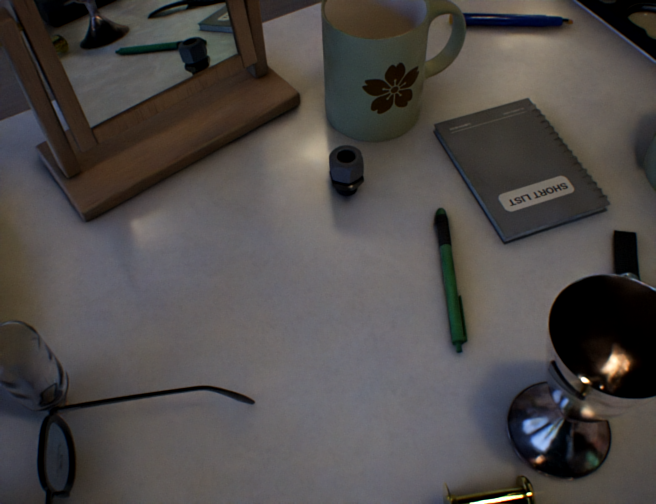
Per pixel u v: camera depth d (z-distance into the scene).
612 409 0.386
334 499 0.482
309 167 0.666
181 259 0.609
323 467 0.496
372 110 0.649
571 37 0.766
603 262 0.589
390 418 0.516
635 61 0.739
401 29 0.675
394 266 0.595
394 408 0.520
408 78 0.630
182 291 0.589
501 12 0.796
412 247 0.606
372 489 0.485
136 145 0.668
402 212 0.629
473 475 0.488
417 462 0.495
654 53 0.732
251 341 0.558
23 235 0.632
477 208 0.629
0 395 0.538
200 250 0.614
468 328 0.557
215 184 0.658
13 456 0.508
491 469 0.490
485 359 0.541
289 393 0.531
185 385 0.538
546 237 0.607
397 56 0.602
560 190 0.624
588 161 0.657
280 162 0.671
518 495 0.457
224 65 0.657
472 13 0.777
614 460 0.489
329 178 0.657
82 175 0.648
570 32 0.771
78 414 0.527
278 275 0.595
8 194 0.662
